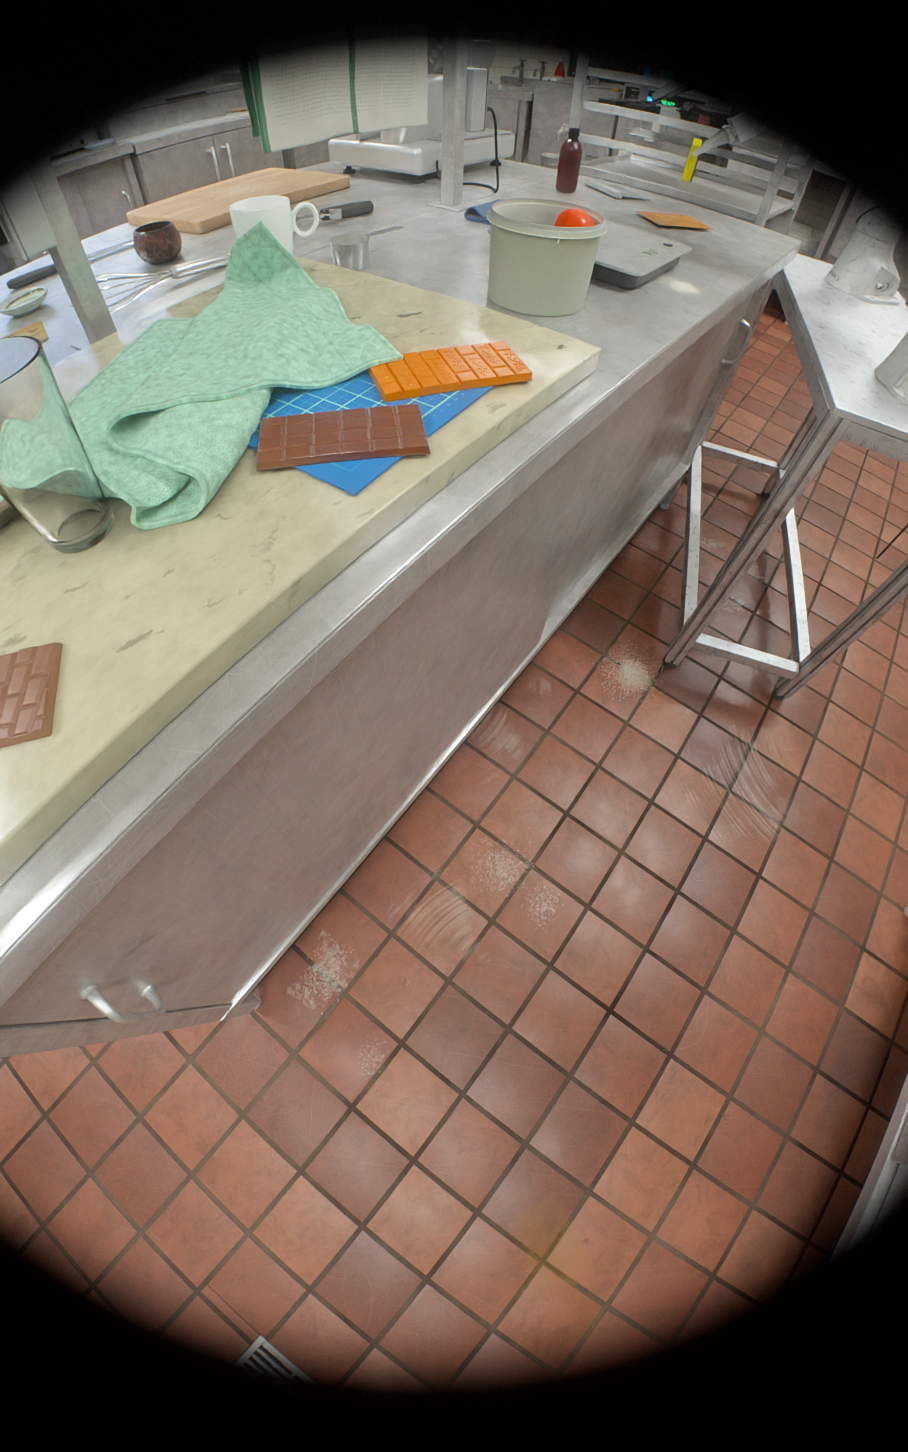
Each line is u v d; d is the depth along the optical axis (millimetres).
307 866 765
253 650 371
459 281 710
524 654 1169
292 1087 952
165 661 330
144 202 2035
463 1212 847
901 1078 926
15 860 284
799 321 932
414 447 425
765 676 1438
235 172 2201
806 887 1145
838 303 987
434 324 567
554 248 566
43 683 314
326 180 994
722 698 1399
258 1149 894
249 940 739
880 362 837
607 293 705
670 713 1374
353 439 429
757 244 926
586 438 686
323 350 497
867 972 1044
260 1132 911
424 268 737
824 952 1071
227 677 360
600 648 1475
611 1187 864
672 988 1046
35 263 860
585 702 1388
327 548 379
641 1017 1019
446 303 599
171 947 534
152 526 389
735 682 1426
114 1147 878
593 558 1306
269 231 559
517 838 1208
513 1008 1032
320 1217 838
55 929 298
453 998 1041
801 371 2415
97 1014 474
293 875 735
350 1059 981
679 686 1416
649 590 1589
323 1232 825
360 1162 889
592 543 1196
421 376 480
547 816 1235
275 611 367
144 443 404
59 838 302
